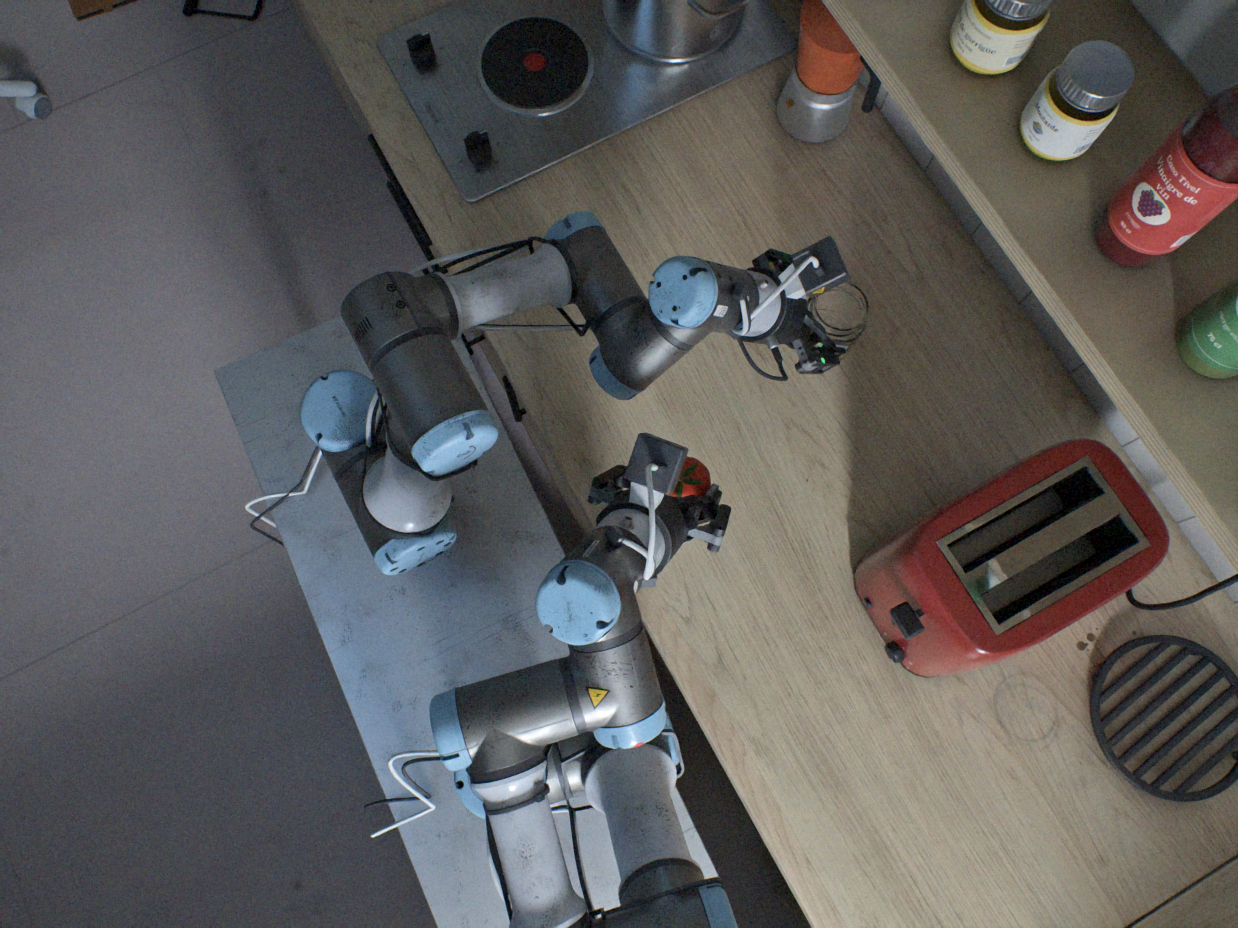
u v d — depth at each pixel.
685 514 0.874
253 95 2.314
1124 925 0.999
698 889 0.748
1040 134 0.768
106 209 2.230
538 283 0.879
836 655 1.071
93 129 2.286
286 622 1.979
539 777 0.738
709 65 1.269
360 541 1.164
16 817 1.875
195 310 2.163
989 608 0.966
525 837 0.723
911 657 1.012
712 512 0.912
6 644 1.964
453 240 1.205
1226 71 0.790
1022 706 1.057
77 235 2.212
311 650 1.964
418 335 0.793
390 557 0.969
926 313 1.182
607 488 0.899
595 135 1.239
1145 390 0.742
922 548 0.911
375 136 1.259
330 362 1.226
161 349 2.138
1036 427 1.144
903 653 1.027
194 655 1.960
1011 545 0.939
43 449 2.075
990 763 1.041
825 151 1.242
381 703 1.113
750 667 1.067
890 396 1.153
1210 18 0.780
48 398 2.106
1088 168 0.793
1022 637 0.889
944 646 0.920
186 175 2.255
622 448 1.134
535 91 1.247
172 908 1.834
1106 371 0.751
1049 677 1.066
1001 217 0.781
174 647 1.964
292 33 2.362
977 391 1.155
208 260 2.197
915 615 0.921
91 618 1.979
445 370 0.787
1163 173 0.674
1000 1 0.743
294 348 1.230
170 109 2.302
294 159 2.268
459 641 1.133
